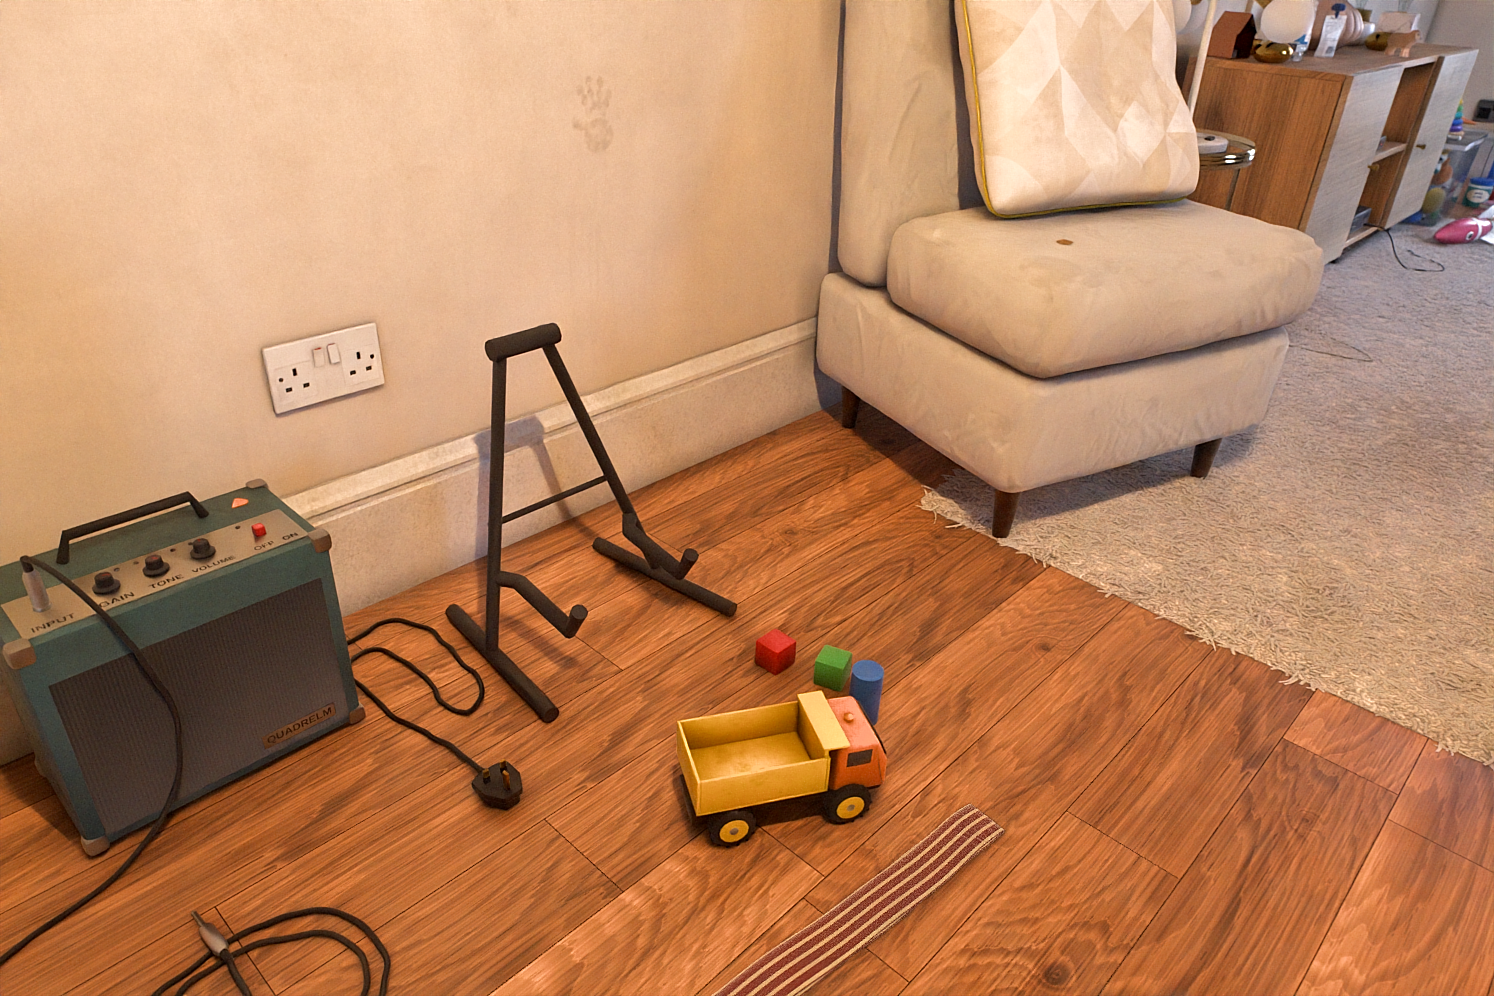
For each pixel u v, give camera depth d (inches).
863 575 61.41
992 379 59.88
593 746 47.84
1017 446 59.67
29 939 37.63
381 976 37.12
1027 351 56.51
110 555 41.24
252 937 38.29
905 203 68.08
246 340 47.06
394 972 37.28
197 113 42.10
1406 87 122.63
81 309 41.66
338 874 40.94
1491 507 71.79
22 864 40.72
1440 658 55.86
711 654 54.20
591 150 57.27
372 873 41.05
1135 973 38.52
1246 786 47.34
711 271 68.06
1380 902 41.88
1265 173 104.36
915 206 68.49
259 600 42.02
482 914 39.59
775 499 69.07
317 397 50.34
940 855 42.87
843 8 67.94
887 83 64.60
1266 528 67.58
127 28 39.25
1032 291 55.71
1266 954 39.49
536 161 54.90
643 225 62.16
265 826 42.90
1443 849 44.50
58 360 41.74
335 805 44.06
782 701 51.16
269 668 43.52
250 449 49.16
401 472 55.29
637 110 58.58
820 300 75.09
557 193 56.67
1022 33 60.12
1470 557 65.58
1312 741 50.21
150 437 45.54
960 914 40.51
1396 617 58.99
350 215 48.47
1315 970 38.96
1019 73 60.29
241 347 47.02
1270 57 101.76
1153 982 38.22
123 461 45.08
